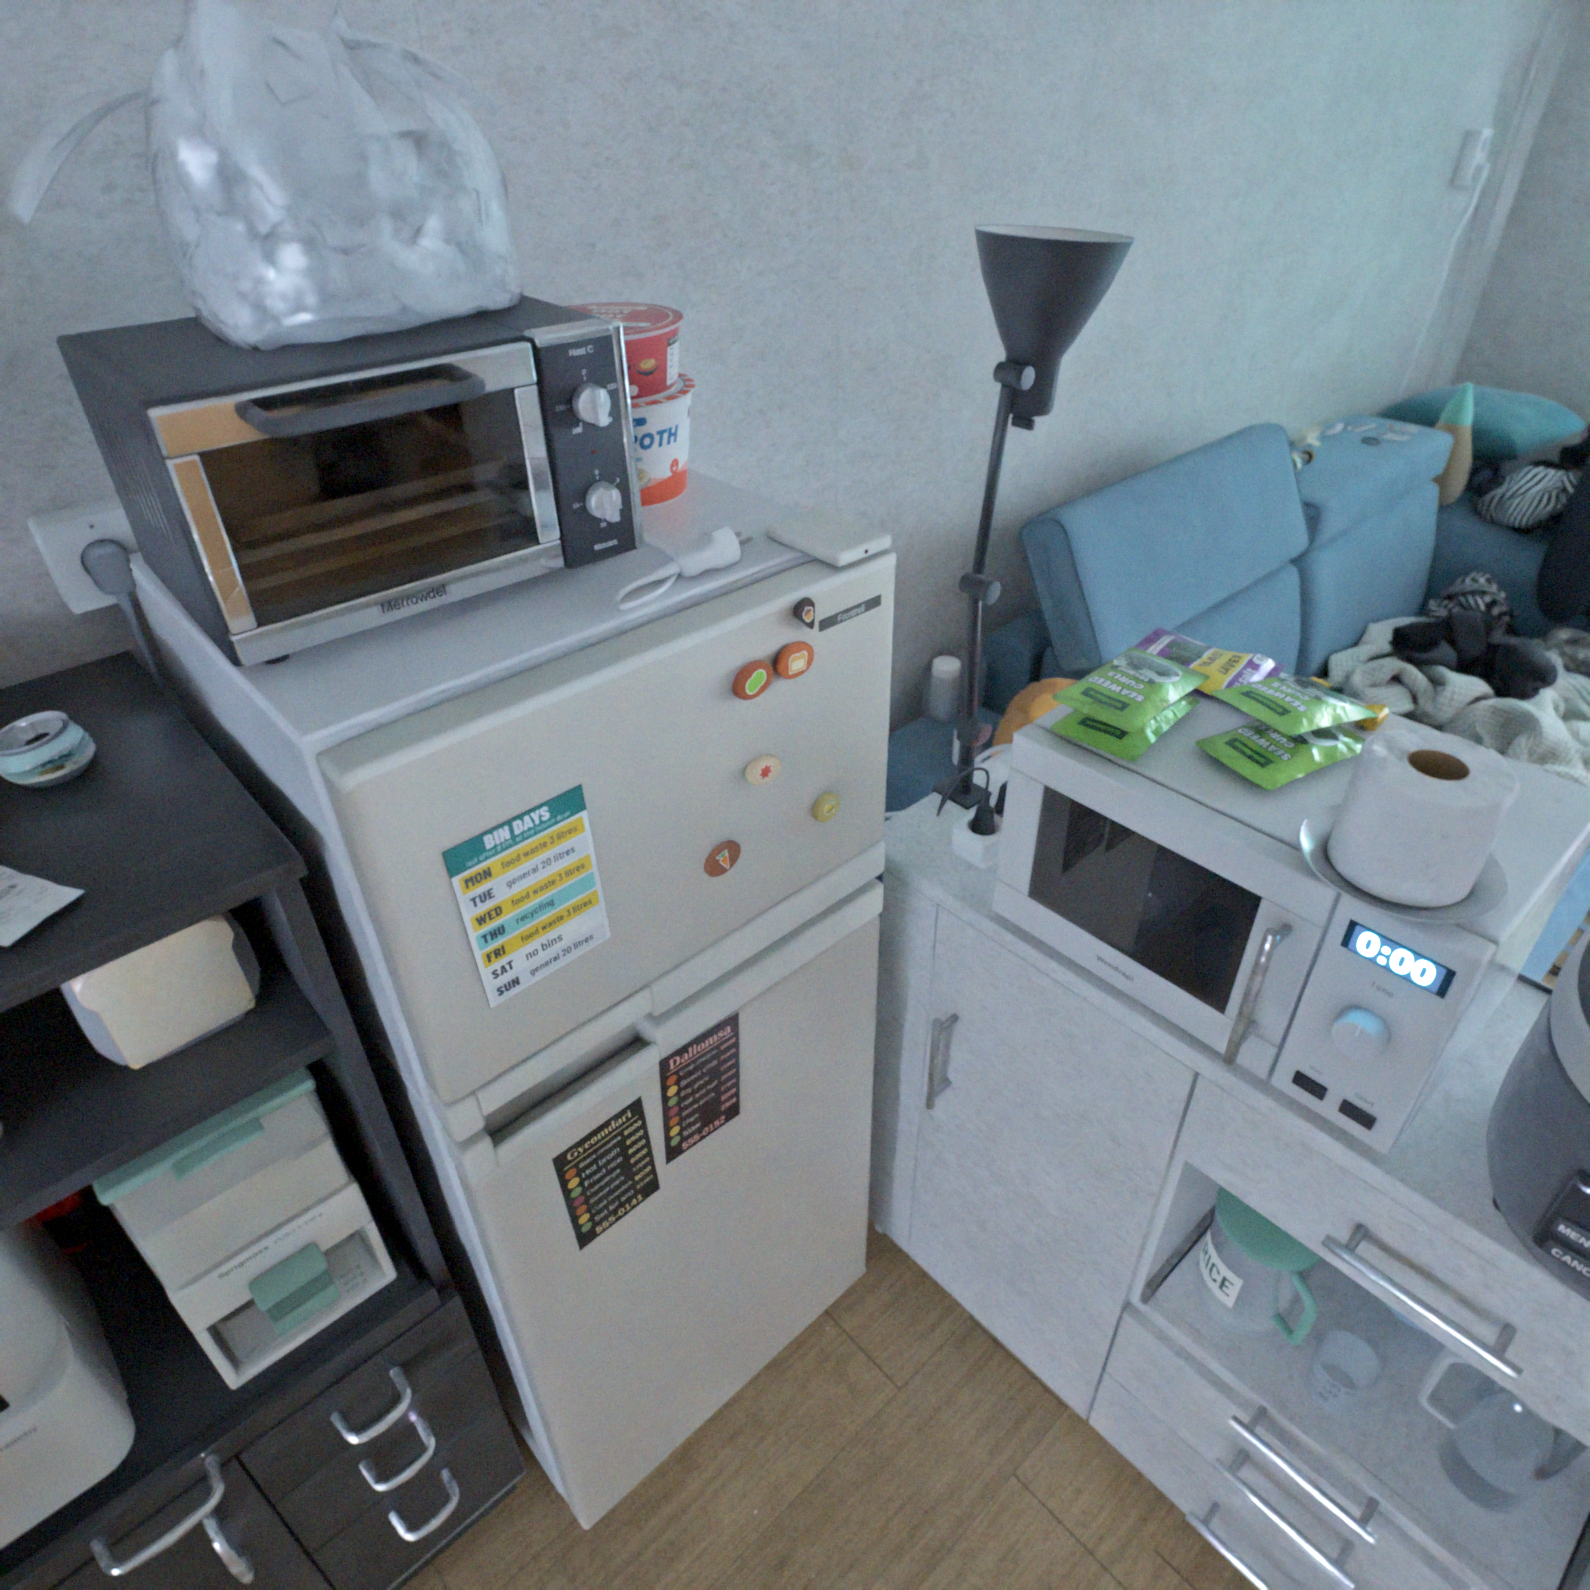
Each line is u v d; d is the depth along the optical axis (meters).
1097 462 2.112
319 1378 1.031
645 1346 1.290
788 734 0.976
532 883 0.835
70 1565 0.916
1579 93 2.820
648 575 0.905
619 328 0.833
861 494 1.681
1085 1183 1.283
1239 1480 1.230
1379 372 2.887
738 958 1.074
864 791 1.101
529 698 0.765
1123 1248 1.279
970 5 1.418
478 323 0.833
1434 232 2.743
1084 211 1.758
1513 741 2.131
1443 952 0.815
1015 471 1.936
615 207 1.199
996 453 1.140
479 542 0.917
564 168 1.141
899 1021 1.452
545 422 0.831
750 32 1.220
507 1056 0.902
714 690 0.885
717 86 1.221
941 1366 1.633
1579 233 2.936
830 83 1.322
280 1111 0.984
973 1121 1.414
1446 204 2.720
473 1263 1.141
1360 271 2.548
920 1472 1.513
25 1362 0.850
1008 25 1.477
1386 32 2.166
